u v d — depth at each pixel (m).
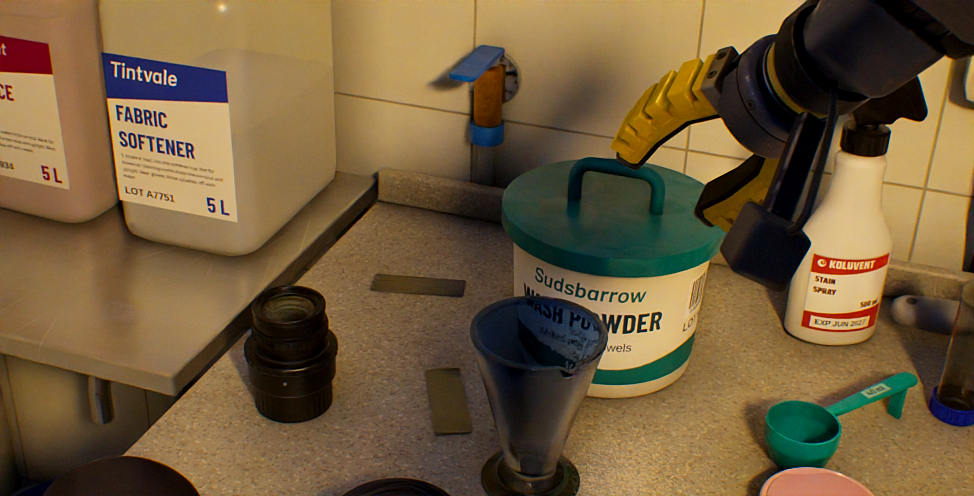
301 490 0.751
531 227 0.812
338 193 1.128
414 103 1.113
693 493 0.761
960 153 0.966
